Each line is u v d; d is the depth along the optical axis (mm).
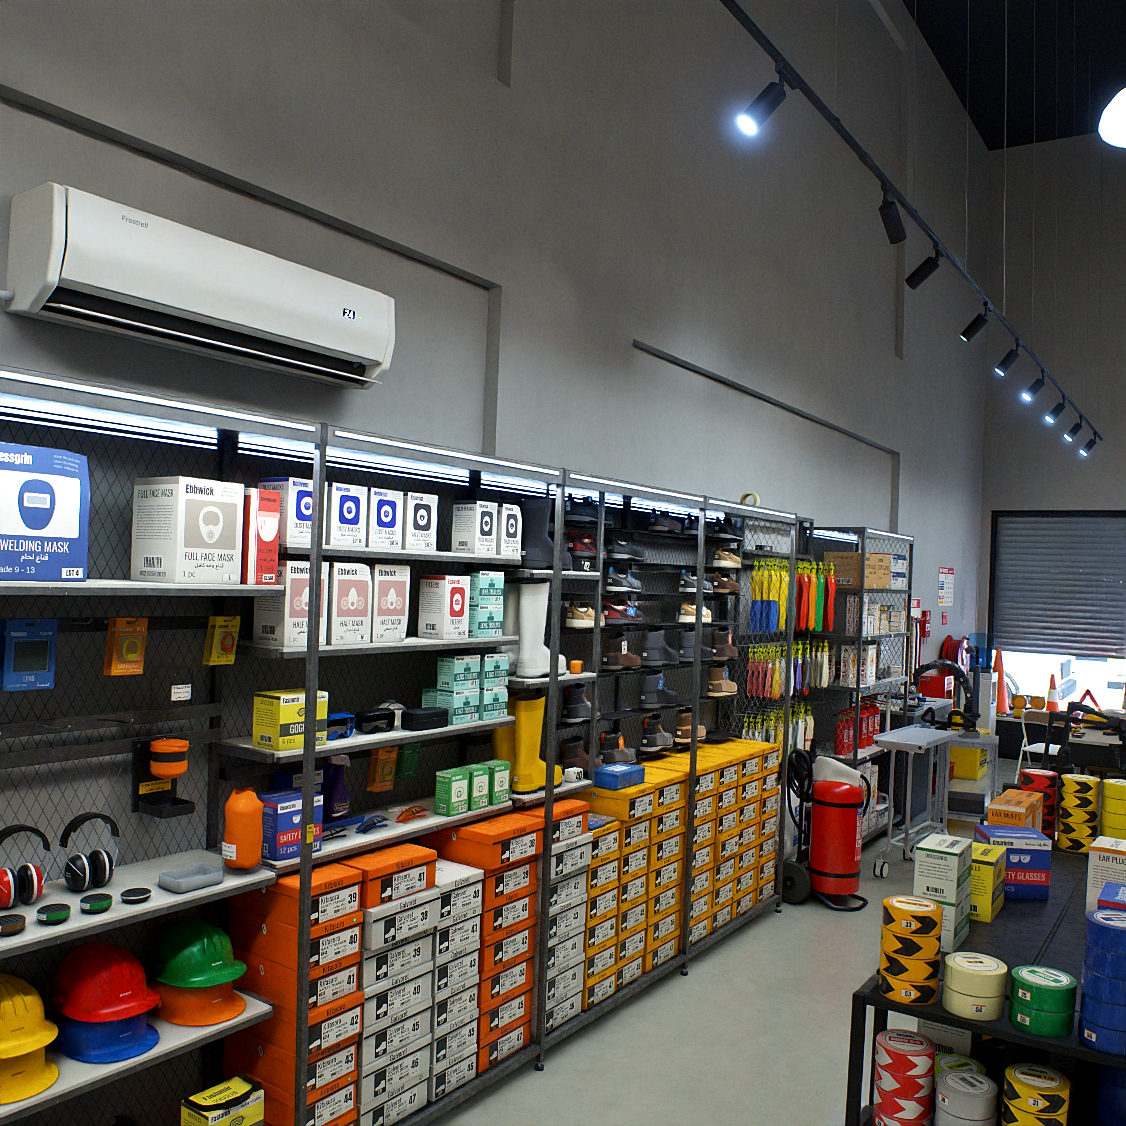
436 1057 3242
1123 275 10789
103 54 2633
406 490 3672
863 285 8091
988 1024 1923
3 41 2410
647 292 5074
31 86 2476
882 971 2067
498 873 3485
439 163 3760
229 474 2977
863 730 7021
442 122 3766
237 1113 2587
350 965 2915
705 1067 3737
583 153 4560
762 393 6293
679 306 5359
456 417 3995
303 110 3212
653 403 5296
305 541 2900
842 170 7627
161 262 2625
